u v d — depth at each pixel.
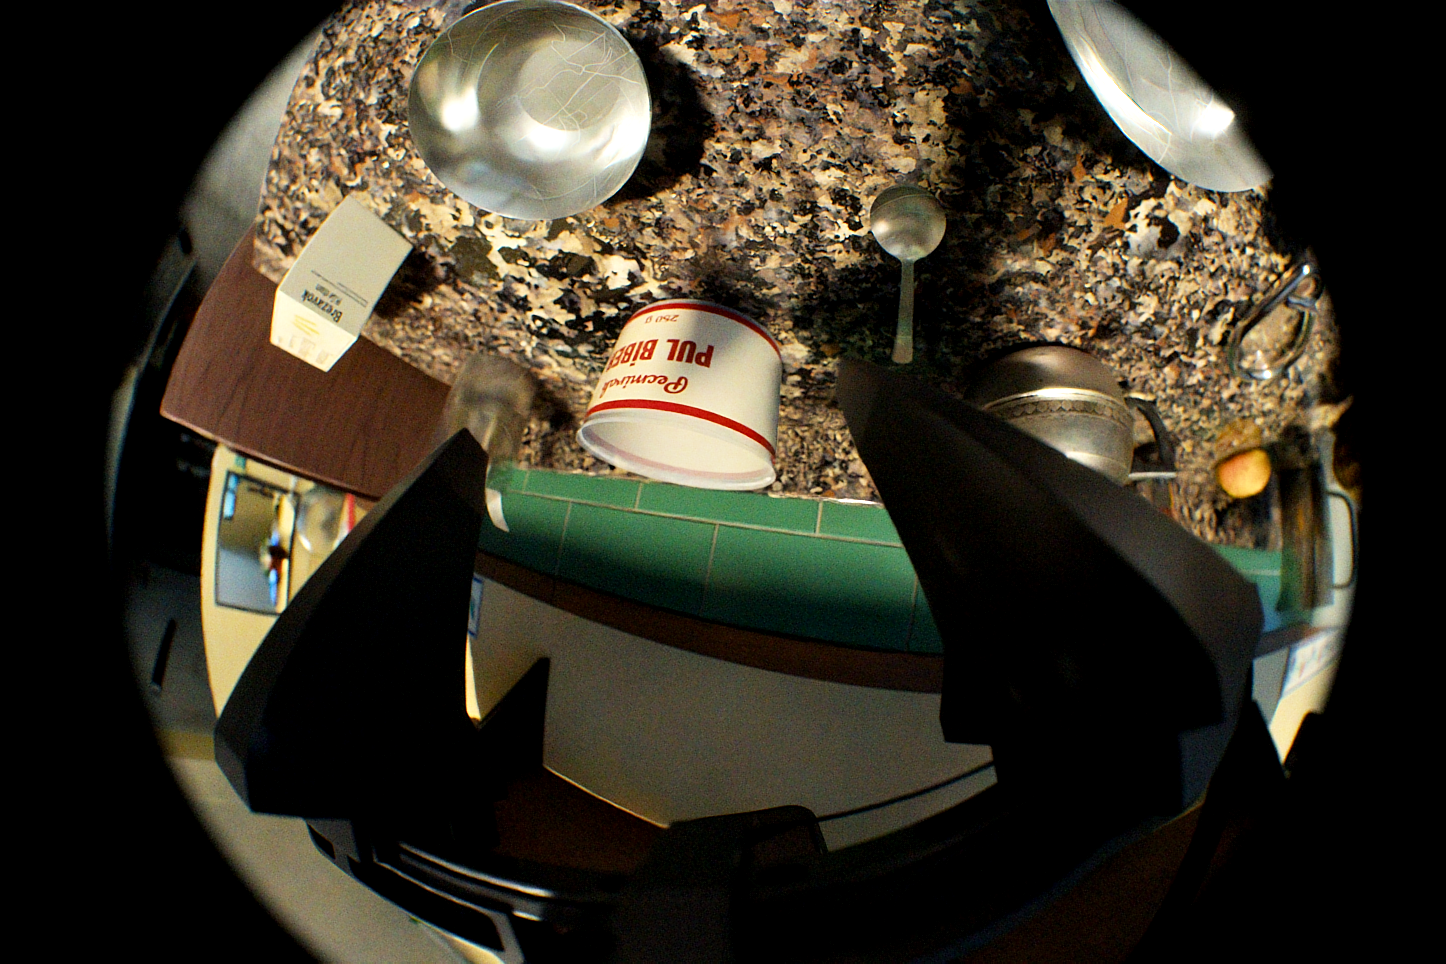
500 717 0.290
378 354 0.267
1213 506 0.161
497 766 0.053
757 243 0.141
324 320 0.091
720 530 0.365
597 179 0.086
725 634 0.329
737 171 0.103
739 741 0.305
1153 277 0.063
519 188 0.085
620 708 0.346
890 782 0.253
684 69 0.059
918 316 0.163
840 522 0.333
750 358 0.190
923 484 0.051
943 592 0.052
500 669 0.405
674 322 0.182
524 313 0.211
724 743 0.308
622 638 0.366
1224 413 0.085
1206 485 0.169
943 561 0.050
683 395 0.169
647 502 0.397
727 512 0.367
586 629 0.381
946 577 0.050
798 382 0.263
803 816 0.087
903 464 0.055
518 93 0.055
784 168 0.098
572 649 0.380
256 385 0.122
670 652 0.348
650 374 0.172
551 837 0.215
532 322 0.222
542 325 0.226
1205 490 0.171
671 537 0.378
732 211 0.124
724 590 0.348
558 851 0.198
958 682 0.051
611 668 0.361
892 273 0.140
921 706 0.267
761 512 0.357
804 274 0.155
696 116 0.079
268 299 0.105
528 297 0.193
